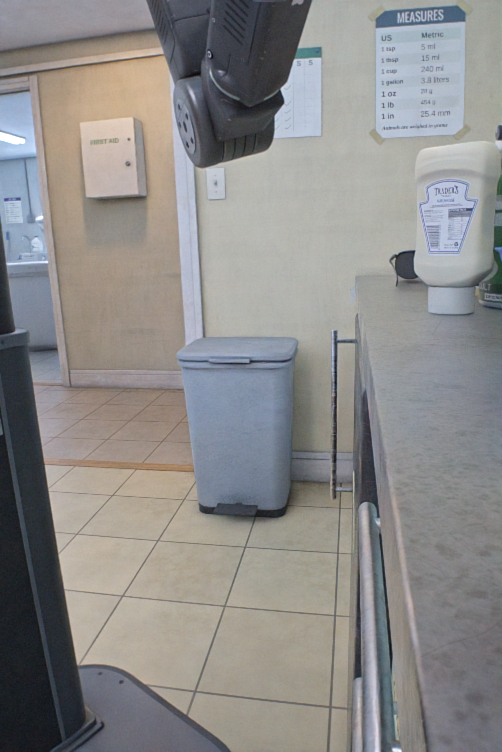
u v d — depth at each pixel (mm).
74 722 781
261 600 1492
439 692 80
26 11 2809
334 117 1869
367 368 336
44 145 3477
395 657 119
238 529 1874
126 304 3660
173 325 3638
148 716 834
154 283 3586
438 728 74
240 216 2018
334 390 1003
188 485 2233
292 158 1931
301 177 1942
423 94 1796
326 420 2164
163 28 550
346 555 1692
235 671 1238
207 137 537
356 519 609
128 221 3509
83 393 3706
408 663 95
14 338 633
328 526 1871
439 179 453
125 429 2944
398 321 445
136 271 3587
